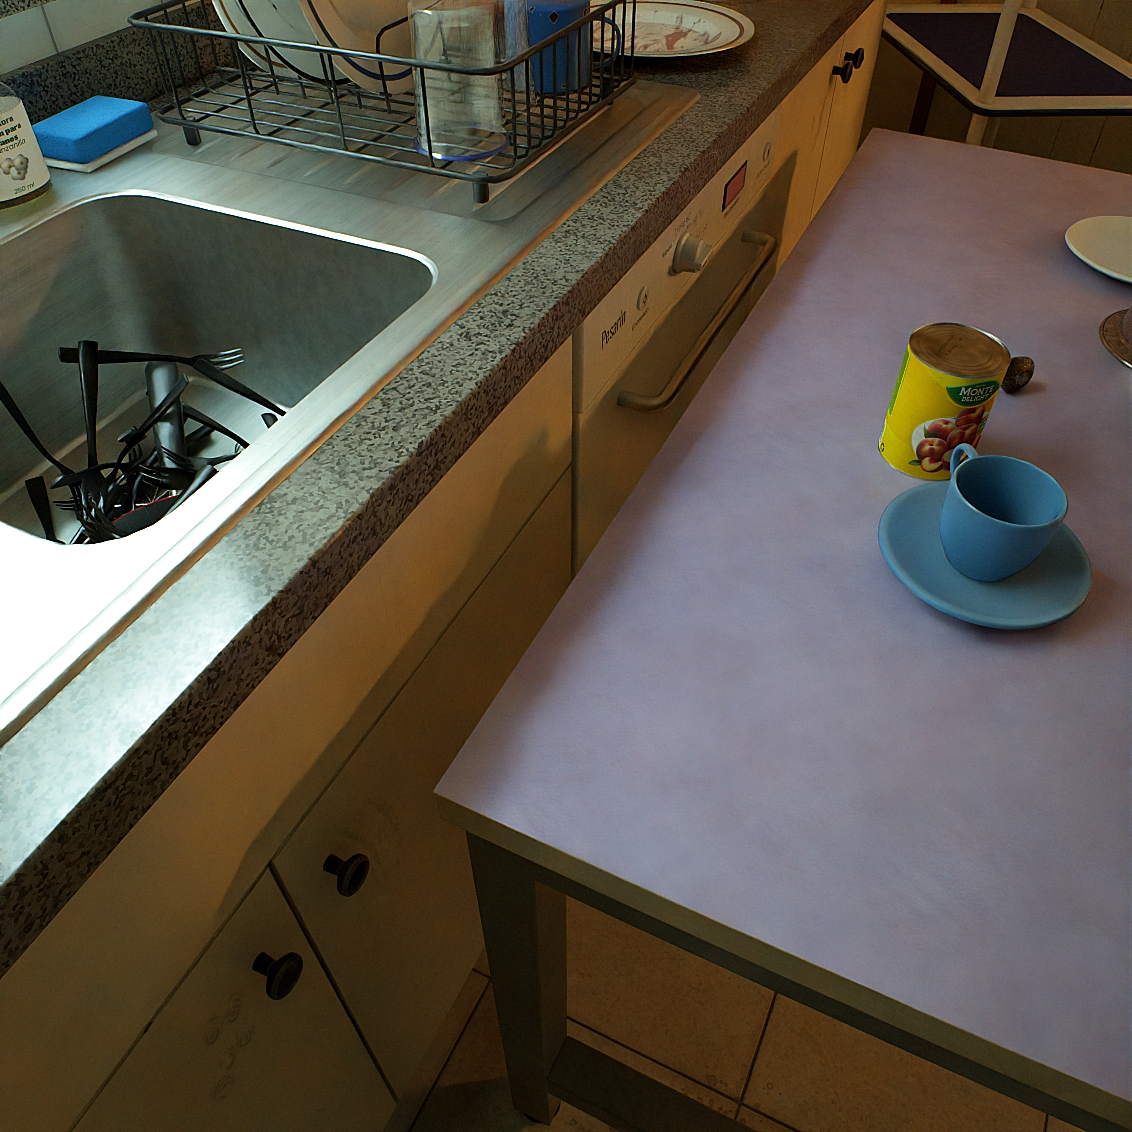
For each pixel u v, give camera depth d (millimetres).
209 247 803
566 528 904
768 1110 1088
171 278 849
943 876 496
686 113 928
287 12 834
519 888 601
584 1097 902
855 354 861
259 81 1002
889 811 524
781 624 625
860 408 800
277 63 901
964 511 601
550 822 520
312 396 573
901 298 936
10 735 397
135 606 447
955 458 666
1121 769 542
